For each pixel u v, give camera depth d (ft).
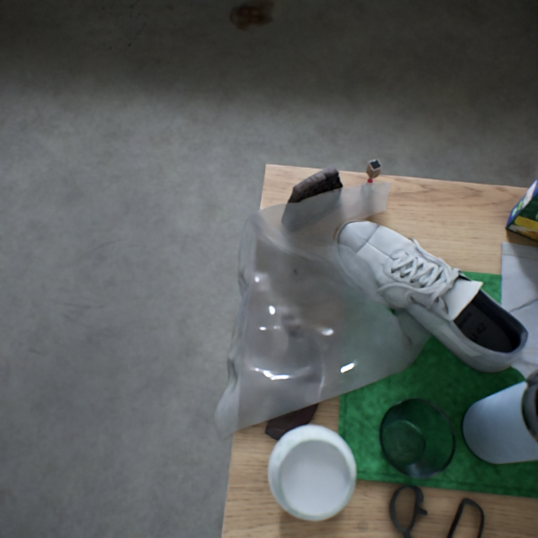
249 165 5.793
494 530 2.328
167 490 4.661
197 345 5.105
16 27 6.426
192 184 5.707
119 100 6.073
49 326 5.158
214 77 6.194
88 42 6.356
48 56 6.280
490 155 5.861
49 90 6.112
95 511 4.598
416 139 5.925
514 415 1.895
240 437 2.453
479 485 2.378
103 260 5.398
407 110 6.057
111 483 4.677
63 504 4.615
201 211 5.597
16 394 4.933
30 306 5.226
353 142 5.905
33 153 5.823
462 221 2.842
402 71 6.246
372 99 6.106
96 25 6.447
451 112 6.053
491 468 2.403
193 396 4.940
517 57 6.331
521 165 5.820
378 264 2.558
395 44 6.383
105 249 5.440
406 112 6.048
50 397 4.926
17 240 5.466
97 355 5.064
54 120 5.973
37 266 5.370
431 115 6.036
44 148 5.846
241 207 5.617
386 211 2.859
